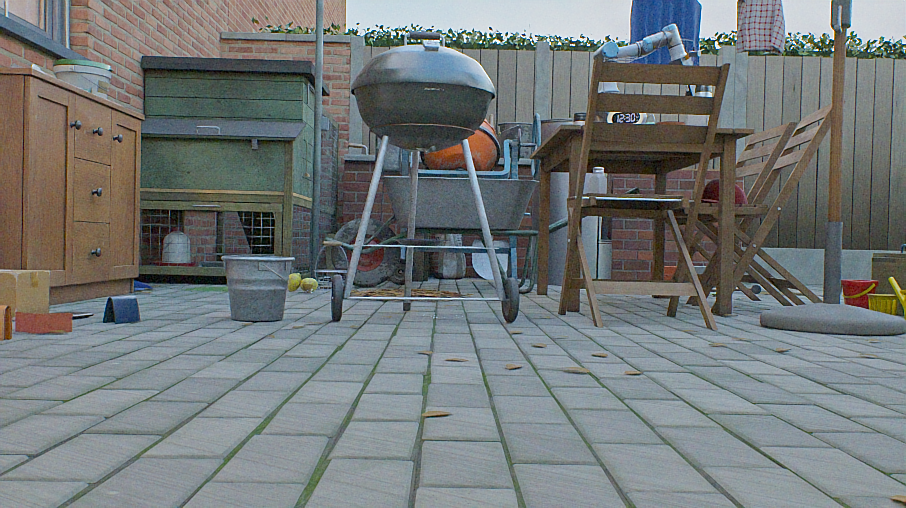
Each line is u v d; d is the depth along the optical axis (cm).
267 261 265.0
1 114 283.5
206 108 498.6
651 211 321.6
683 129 289.7
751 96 671.2
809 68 671.2
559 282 549.6
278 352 197.2
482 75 279.7
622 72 278.7
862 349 232.1
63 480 91.8
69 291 323.9
